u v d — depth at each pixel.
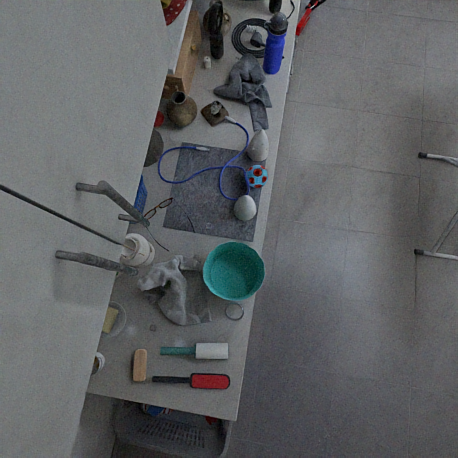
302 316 1.881
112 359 0.985
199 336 0.997
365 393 1.781
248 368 1.820
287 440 1.734
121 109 0.417
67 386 0.396
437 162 2.090
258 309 1.894
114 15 0.360
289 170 2.094
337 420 1.752
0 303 0.258
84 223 0.371
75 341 0.397
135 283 1.038
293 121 2.175
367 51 2.294
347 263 1.948
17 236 0.265
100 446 1.485
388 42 2.308
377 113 2.178
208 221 1.078
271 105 1.173
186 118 1.098
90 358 0.451
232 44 1.243
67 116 0.305
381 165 2.091
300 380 1.801
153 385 0.966
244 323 1.003
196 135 1.156
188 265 1.009
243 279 1.031
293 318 1.879
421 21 2.345
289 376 1.807
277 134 1.152
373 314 1.877
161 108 1.184
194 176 1.116
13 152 0.245
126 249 0.951
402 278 1.922
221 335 0.996
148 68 0.485
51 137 0.287
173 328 1.003
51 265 0.319
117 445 1.725
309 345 1.843
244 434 1.744
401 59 2.274
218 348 0.945
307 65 2.275
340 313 1.881
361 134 2.145
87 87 0.330
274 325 1.872
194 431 1.695
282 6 1.281
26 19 0.236
